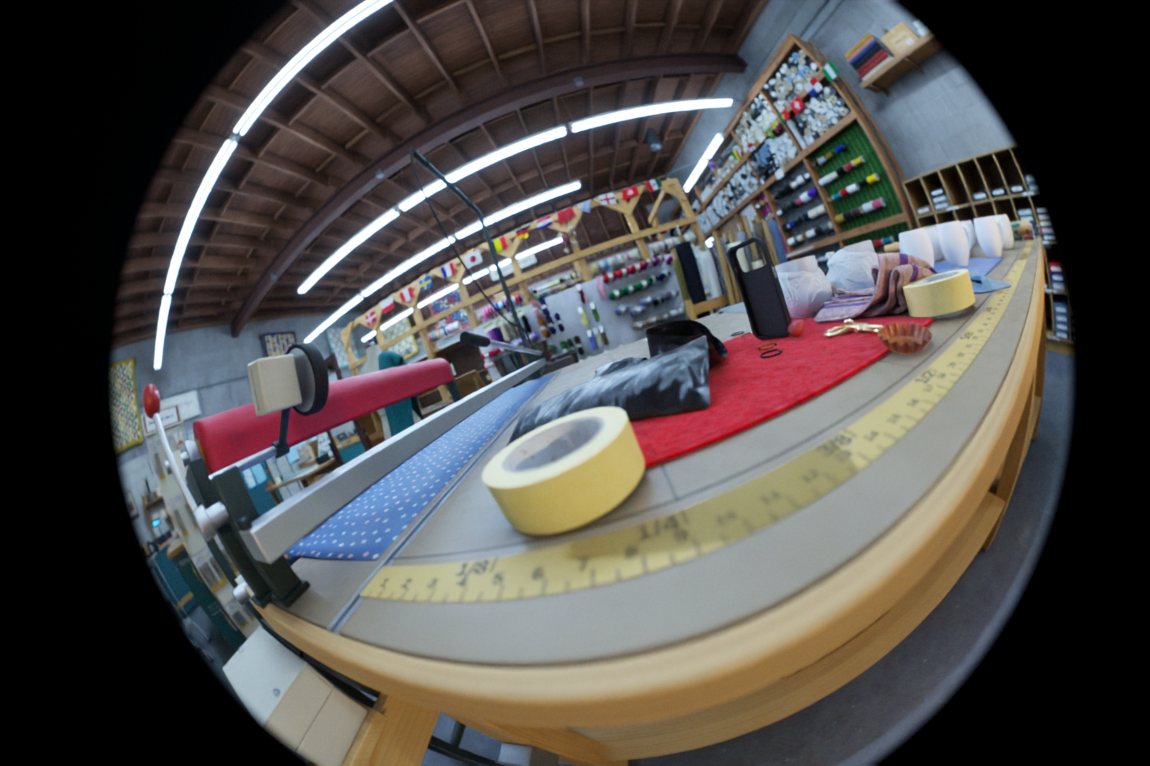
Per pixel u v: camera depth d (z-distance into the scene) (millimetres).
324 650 69
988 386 65
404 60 1527
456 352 4360
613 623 90
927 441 84
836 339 284
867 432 124
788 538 95
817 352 275
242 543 92
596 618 95
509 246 3718
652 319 3551
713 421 233
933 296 174
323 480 187
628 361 582
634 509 166
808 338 338
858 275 460
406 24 984
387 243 5892
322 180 2519
